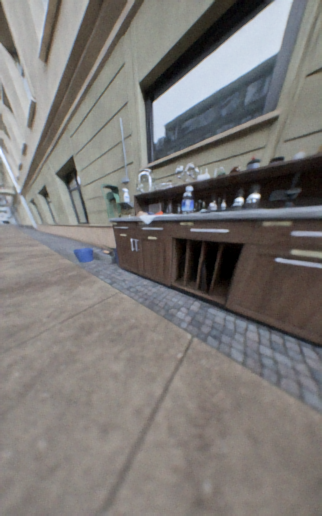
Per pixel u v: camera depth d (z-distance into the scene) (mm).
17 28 2175
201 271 877
